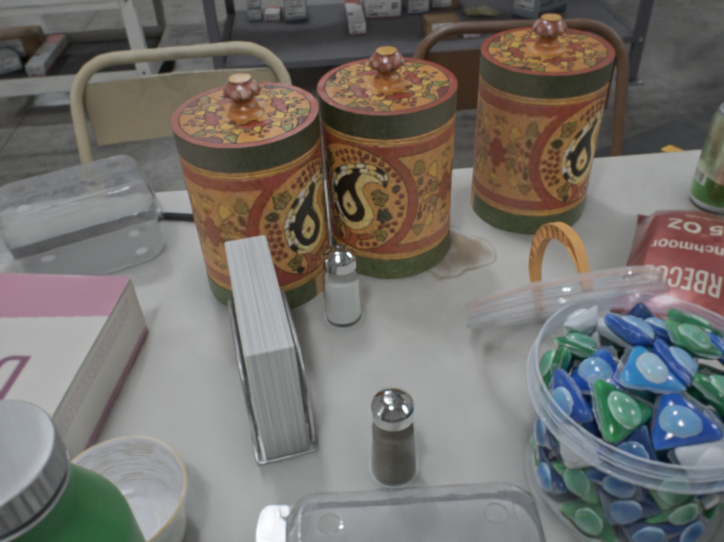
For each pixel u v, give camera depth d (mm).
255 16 3055
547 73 678
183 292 746
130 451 533
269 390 513
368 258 734
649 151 1705
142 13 3869
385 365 647
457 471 552
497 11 3013
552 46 713
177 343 684
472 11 2972
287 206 639
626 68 1229
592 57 705
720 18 3380
